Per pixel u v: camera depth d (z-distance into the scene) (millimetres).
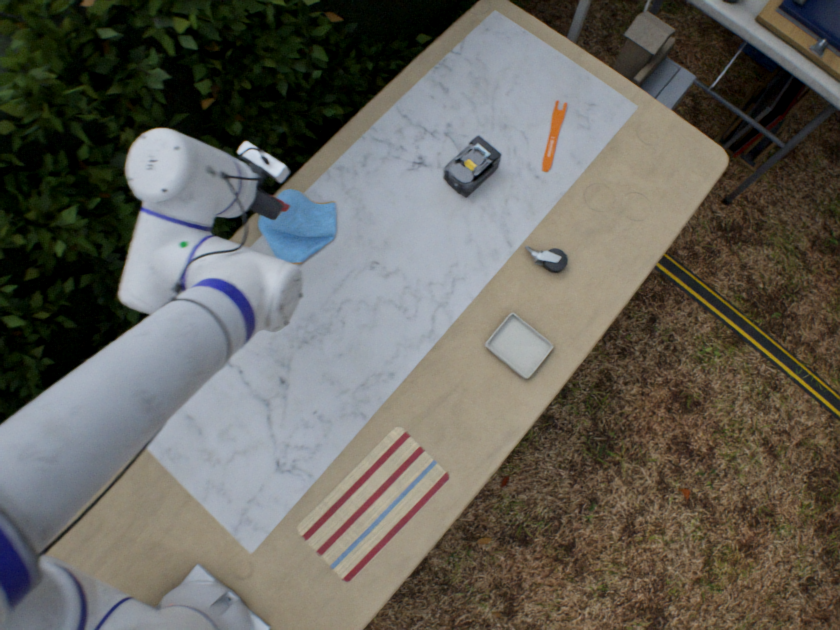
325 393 1088
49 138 914
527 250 1164
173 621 797
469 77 1273
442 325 1122
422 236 1171
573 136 1233
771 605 1635
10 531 339
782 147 1615
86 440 429
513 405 1082
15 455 381
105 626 738
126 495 1036
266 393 1088
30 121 860
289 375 1097
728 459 1769
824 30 1276
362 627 978
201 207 739
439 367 1101
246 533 1020
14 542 340
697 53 2182
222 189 765
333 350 1110
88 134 982
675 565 1682
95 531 1018
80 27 816
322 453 1058
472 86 1267
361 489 1041
